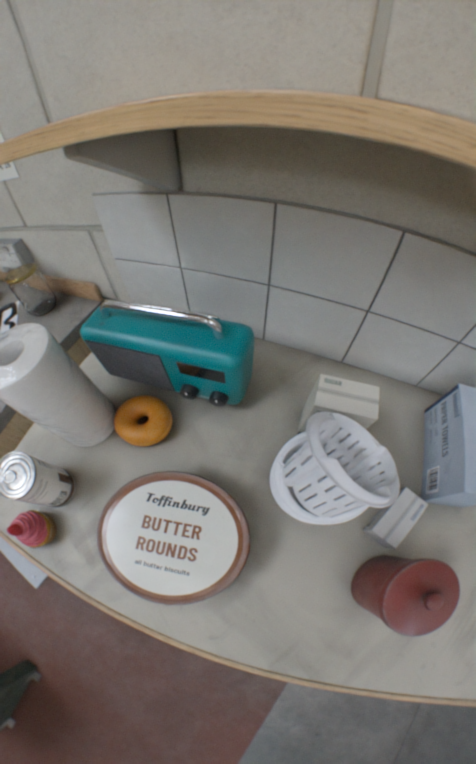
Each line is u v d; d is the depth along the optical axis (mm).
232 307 506
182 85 192
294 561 324
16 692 484
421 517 344
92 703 550
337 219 287
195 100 92
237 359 346
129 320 385
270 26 116
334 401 340
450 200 210
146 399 438
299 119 89
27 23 116
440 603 175
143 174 253
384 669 206
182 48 149
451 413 359
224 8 106
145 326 377
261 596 296
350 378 499
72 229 473
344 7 86
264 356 532
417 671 194
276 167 262
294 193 286
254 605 288
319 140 215
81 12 111
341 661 224
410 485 376
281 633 260
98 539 282
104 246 487
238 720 538
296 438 329
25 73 179
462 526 324
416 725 431
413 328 376
